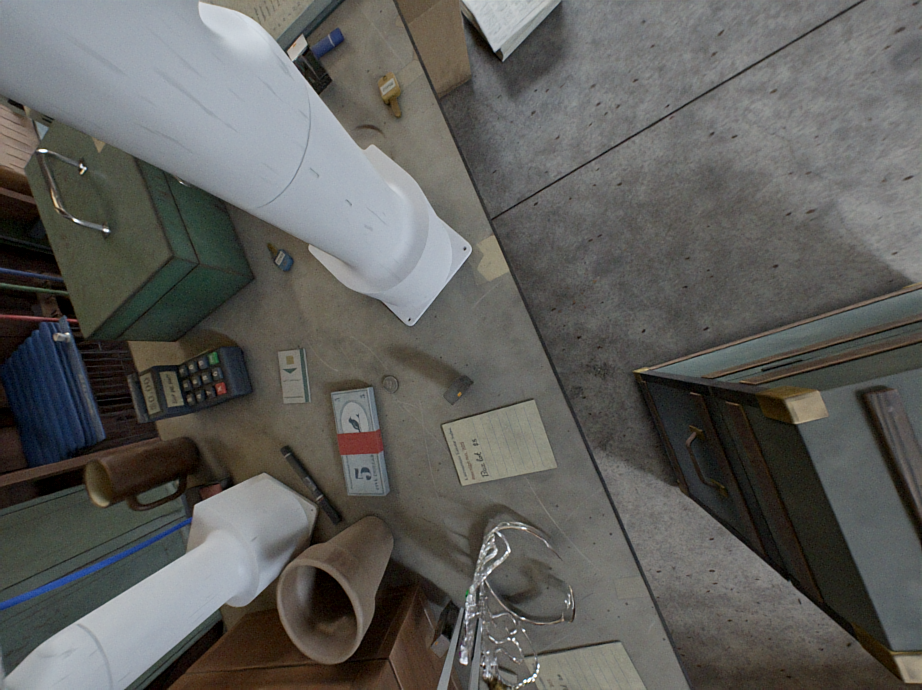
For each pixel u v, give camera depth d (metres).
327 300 0.320
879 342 0.438
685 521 0.856
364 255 0.184
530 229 0.934
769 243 0.749
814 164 0.711
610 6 0.821
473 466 0.278
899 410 0.337
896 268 0.680
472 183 0.260
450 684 0.286
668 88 0.792
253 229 0.348
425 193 0.275
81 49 0.060
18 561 0.793
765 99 0.731
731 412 0.481
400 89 0.275
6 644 0.734
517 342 0.258
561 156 0.889
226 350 0.343
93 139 0.287
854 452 0.357
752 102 0.739
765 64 0.726
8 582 0.769
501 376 0.264
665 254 0.823
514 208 0.945
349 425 0.309
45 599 0.808
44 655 0.180
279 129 0.098
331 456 0.335
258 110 0.091
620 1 0.812
